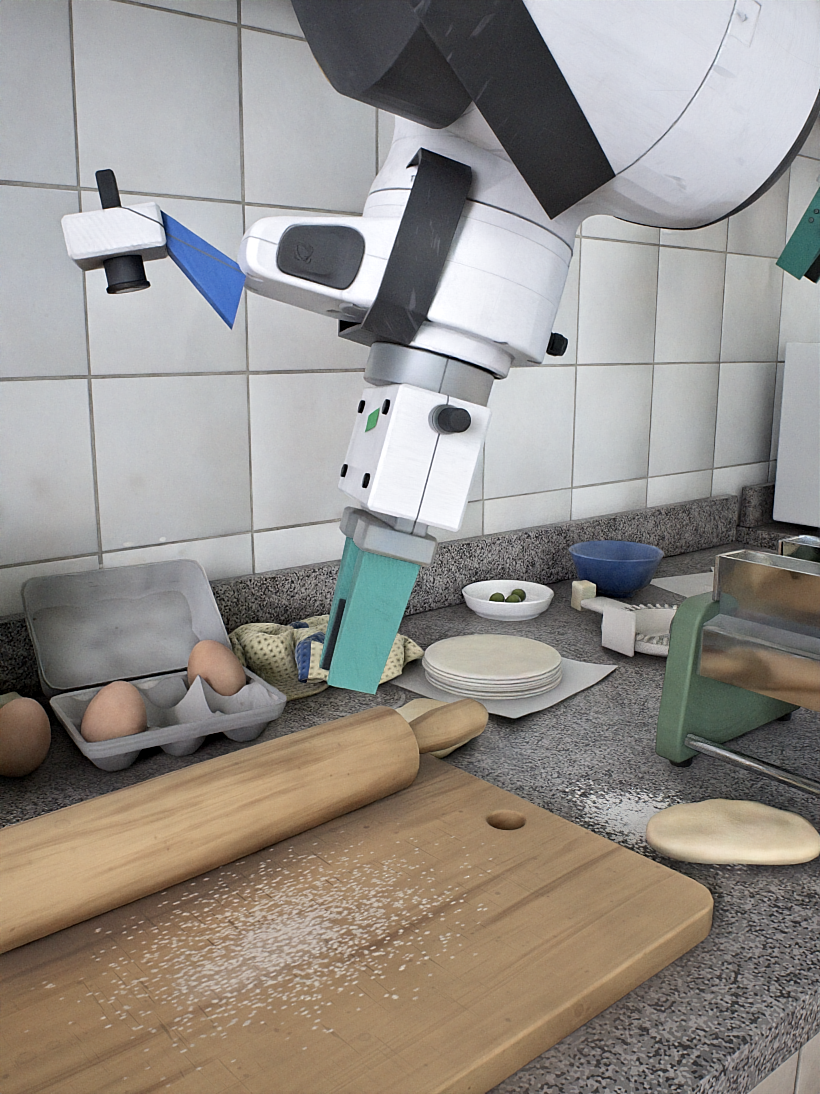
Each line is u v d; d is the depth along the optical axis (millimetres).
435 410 356
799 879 532
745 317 1376
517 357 397
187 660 812
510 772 667
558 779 656
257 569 935
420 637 966
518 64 260
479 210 356
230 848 493
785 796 631
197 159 827
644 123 284
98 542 831
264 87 854
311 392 940
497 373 401
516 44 256
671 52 270
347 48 263
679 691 659
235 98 839
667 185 309
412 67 259
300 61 872
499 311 364
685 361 1304
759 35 280
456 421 340
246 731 701
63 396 790
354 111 916
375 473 364
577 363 1171
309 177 898
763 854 536
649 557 1146
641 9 260
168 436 854
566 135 283
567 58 263
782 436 1387
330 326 940
